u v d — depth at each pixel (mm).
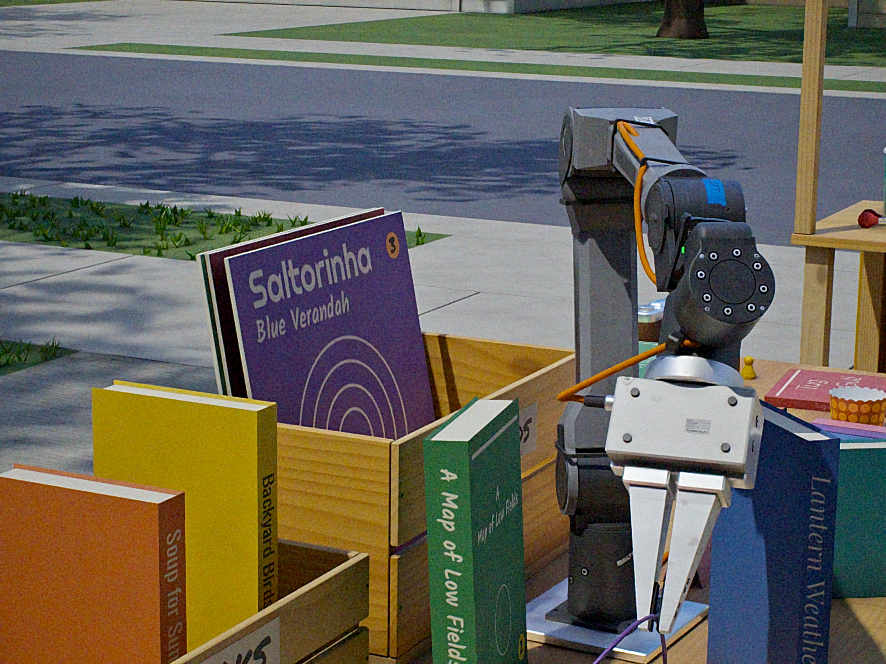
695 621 1717
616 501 1671
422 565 1625
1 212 8567
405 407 1894
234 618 1477
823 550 1442
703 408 1319
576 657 1643
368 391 1834
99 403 1497
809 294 3609
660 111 1617
